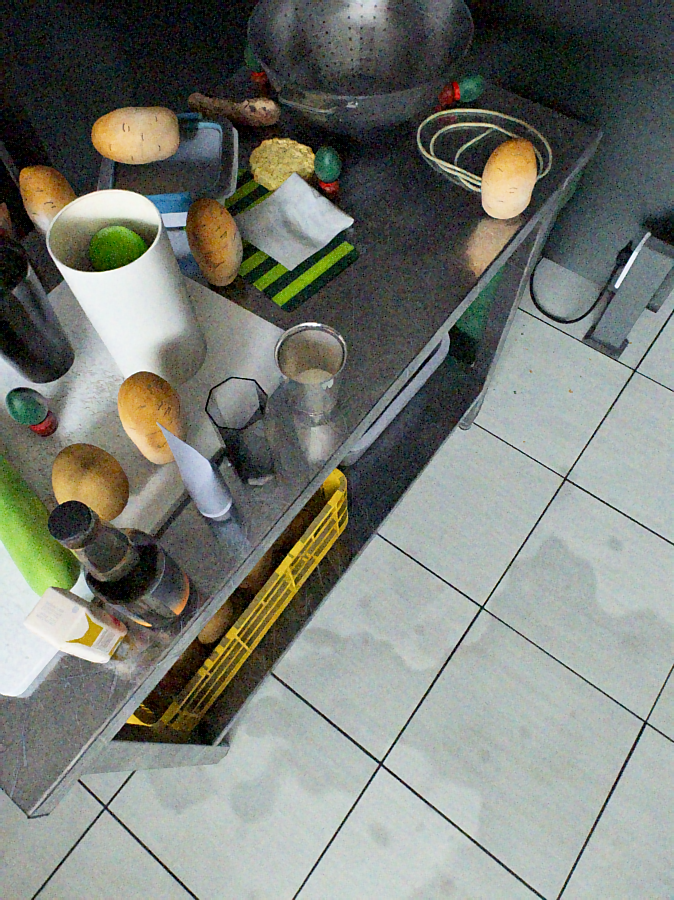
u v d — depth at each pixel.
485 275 0.765
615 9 1.182
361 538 1.265
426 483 1.554
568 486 1.543
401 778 1.267
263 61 0.809
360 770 1.274
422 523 1.508
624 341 1.723
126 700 0.549
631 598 1.419
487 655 1.369
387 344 0.712
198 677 0.972
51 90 1.447
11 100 1.427
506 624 1.400
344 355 0.607
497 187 0.732
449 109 0.891
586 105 1.350
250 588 1.176
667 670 1.349
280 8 0.838
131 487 0.622
